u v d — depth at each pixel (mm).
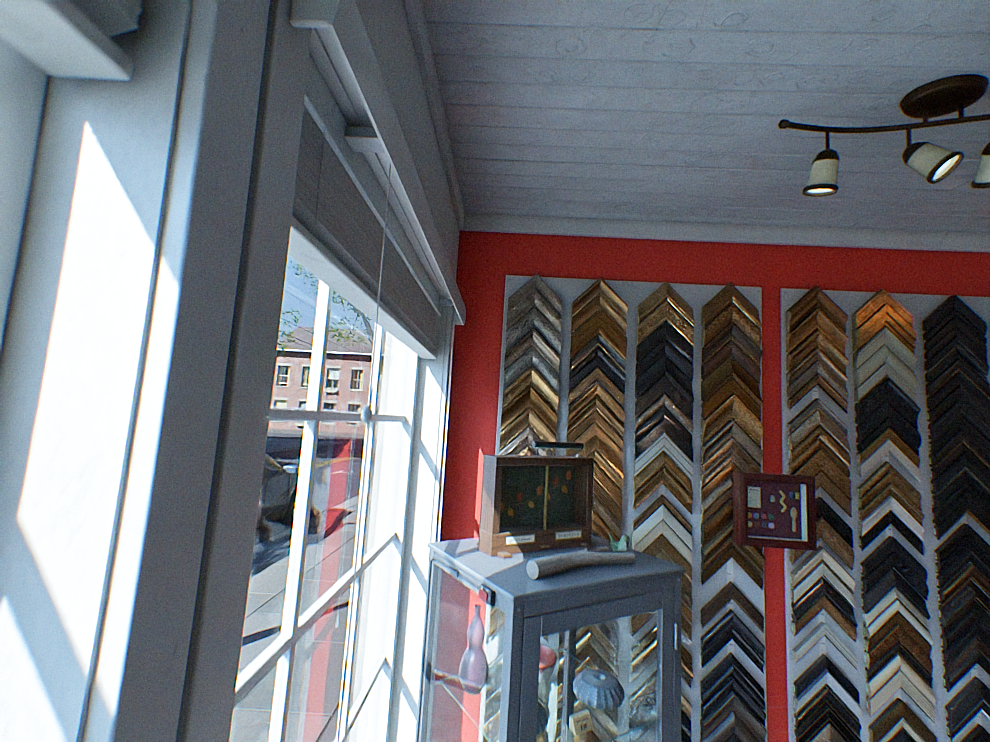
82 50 298
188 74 340
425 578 1636
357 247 796
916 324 1886
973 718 1703
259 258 418
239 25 374
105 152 330
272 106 427
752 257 1946
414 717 1585
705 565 1775
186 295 328
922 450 1830
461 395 1908
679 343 1877
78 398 310
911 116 1232
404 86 956
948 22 989
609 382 1866
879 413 1823
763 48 1071
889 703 1730
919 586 1751
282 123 446
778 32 1031
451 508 1857
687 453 1827
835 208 1778
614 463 1825
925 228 1900
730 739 1705
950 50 1058
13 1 266
